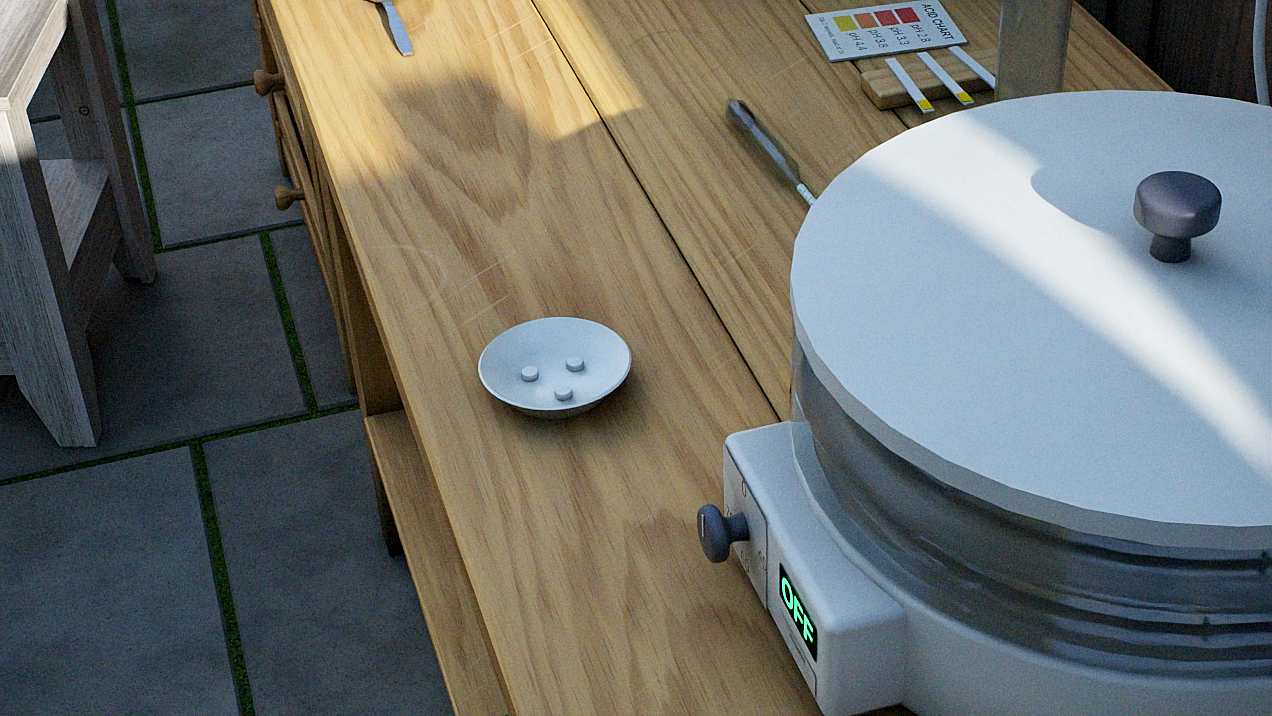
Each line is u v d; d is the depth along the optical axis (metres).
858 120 1.285
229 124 3.041
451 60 1.375
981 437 0.761
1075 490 0.736
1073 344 0.794
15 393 2.503
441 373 1.080
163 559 2.239
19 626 2.160
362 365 2.057
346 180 1.250
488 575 0.947
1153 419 0.757
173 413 2.456
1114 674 0.776
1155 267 0.834
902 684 0.846
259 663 2.099
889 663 0.835
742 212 1.200
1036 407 0.769
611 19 1.416
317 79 1.360
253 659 2.105
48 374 2.338
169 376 2.519
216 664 2.100
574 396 1.052
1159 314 0.807
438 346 1.101
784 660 0.894
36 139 3.028
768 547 0.877
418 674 2.077
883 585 0.826
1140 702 0.780
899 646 0.831
